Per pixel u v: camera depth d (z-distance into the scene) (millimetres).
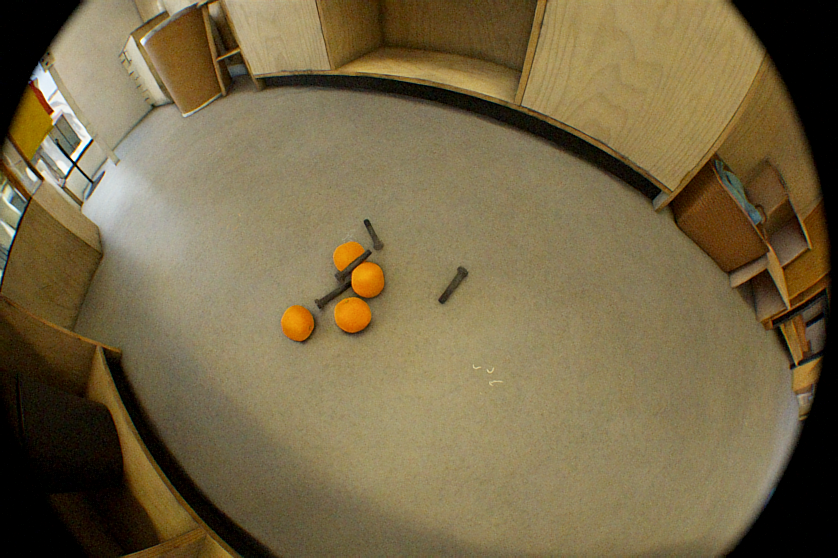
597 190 535
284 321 364
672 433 270
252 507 274
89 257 471
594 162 579
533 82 457
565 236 476
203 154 692
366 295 403
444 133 622
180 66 649
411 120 654
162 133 922
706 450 210
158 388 358
